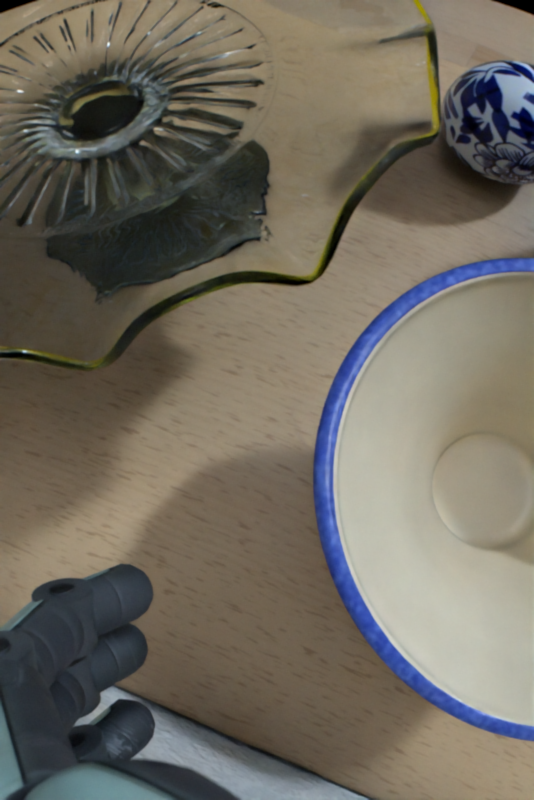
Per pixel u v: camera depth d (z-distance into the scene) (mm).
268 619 326
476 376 210
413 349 181
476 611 233
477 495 282
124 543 319
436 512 273
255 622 327
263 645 330
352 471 192
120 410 298
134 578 155
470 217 250
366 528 202
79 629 142
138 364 290
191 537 316
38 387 295
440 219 252
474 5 676
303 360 284
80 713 160
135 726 176
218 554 317
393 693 332
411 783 347
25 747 99
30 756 97
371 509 205
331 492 181
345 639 326
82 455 306
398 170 244
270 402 292
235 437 299
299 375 287
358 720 338
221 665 335
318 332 279
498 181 226
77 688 157
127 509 313
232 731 345
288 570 317
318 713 339
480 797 346
